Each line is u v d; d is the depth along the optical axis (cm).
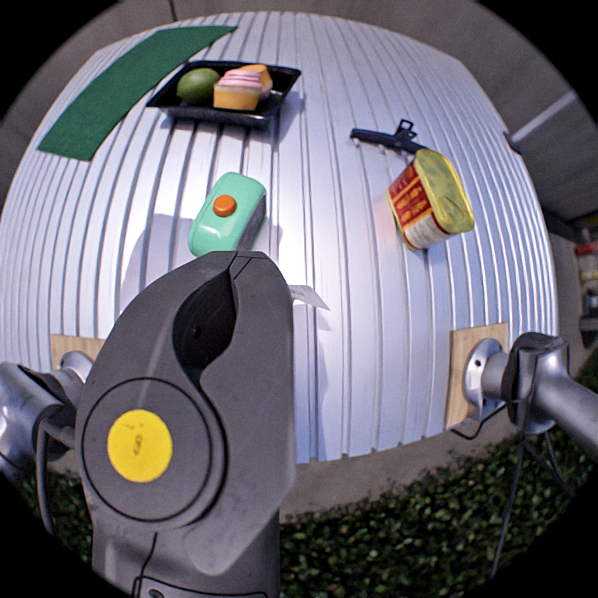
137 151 24.7
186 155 25.6
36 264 21.0
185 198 24.9
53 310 21.1
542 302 30.9
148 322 6.5
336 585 45.3
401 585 39.1
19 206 20.7
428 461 116.9
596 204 100.8
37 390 10.7
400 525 81.1
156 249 24.0
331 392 24.6
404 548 58.0
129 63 25.8
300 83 30.2
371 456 113.6
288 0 33.4
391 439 24.8
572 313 155.5
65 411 12.0
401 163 28.8
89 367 19.5
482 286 29.1
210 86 22.5
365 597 35.5
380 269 26.6
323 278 25.7
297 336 24.8
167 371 5.3
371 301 26.1
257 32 30.3
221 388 5.2
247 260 10.5
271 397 5.1
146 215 24.1
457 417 25.2
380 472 113.0
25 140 45.2
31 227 21.1
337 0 32.8
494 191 31.4
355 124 29.1
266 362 5.9
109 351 5.4
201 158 25.6
